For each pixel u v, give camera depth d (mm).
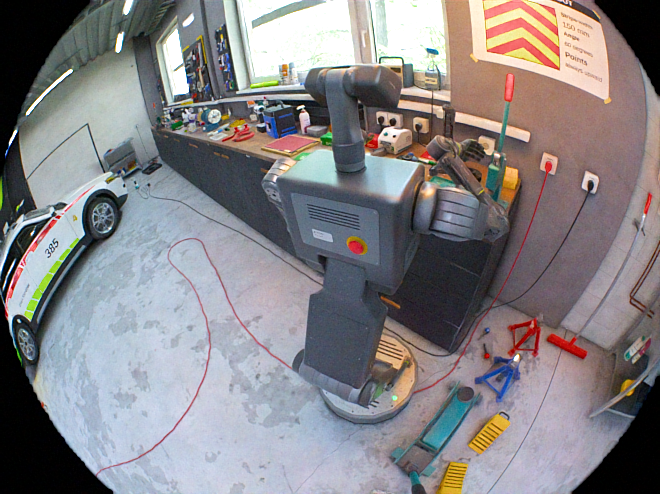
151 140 5601
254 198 2214
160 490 676
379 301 733
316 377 784
